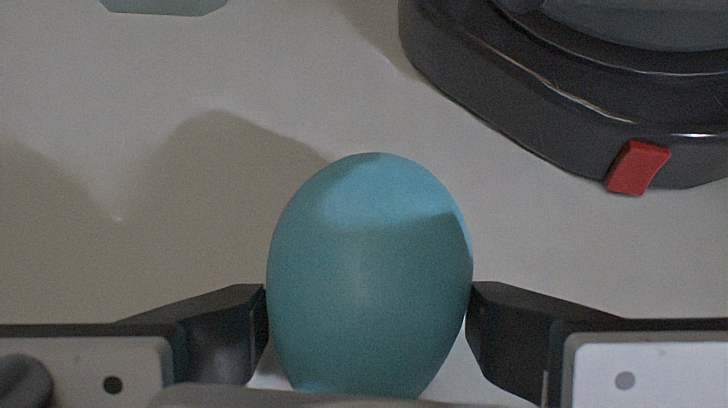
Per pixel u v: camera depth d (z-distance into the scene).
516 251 0.186
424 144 0.214
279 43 0.249
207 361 0.119
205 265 0.181
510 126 0.207
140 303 0.172
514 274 0.181
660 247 0.188
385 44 0.249
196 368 0.117
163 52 0.243
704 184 0.205
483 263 0.183
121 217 0.191
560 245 0.188
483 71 0.200
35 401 0.068
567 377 0.073
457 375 0.161
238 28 0.254
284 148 0.211
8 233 0.187
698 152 0.178
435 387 0.158
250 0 0.267
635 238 0.190
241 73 0.236
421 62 0.227
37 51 0.242
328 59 0.243
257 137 0.214
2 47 0.244
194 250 0.184
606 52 0.188
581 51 0.188
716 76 0.184
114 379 0.071
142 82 0.232
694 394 0.071
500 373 0.124
